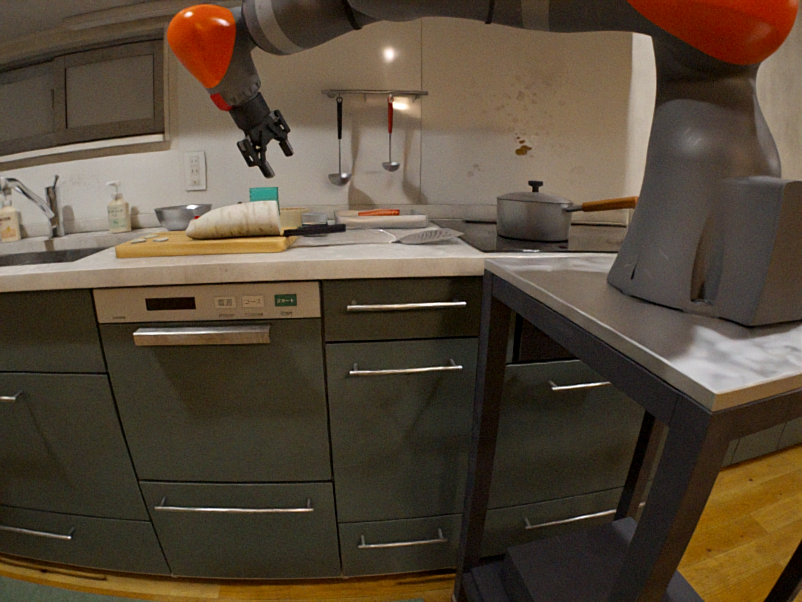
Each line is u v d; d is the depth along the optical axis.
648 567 0.303
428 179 1.360
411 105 1.287
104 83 1.197
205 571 0.957
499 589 0.774
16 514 0.855
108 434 0.819
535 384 0.899
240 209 0.812
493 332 0.676
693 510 0.284
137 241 0.813
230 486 0.887
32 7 0.866
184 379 0.804
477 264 0.781
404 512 0.959
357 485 0.920
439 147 1.335
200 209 1.097
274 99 1.233
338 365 0.833
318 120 1.268
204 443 0.849
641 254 0.466
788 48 1.344
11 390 0.763
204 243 0.794
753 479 1.277
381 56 1.233
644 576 0.306
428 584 1.018
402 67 1.249
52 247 1.141
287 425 0.858
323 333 0.842
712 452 0.267
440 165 1.352
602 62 1.304
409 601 0.963
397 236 1.004
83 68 1.169
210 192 1.289
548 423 0.934
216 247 0.797
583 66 1.302
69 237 1.157
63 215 1.237
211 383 0.813
